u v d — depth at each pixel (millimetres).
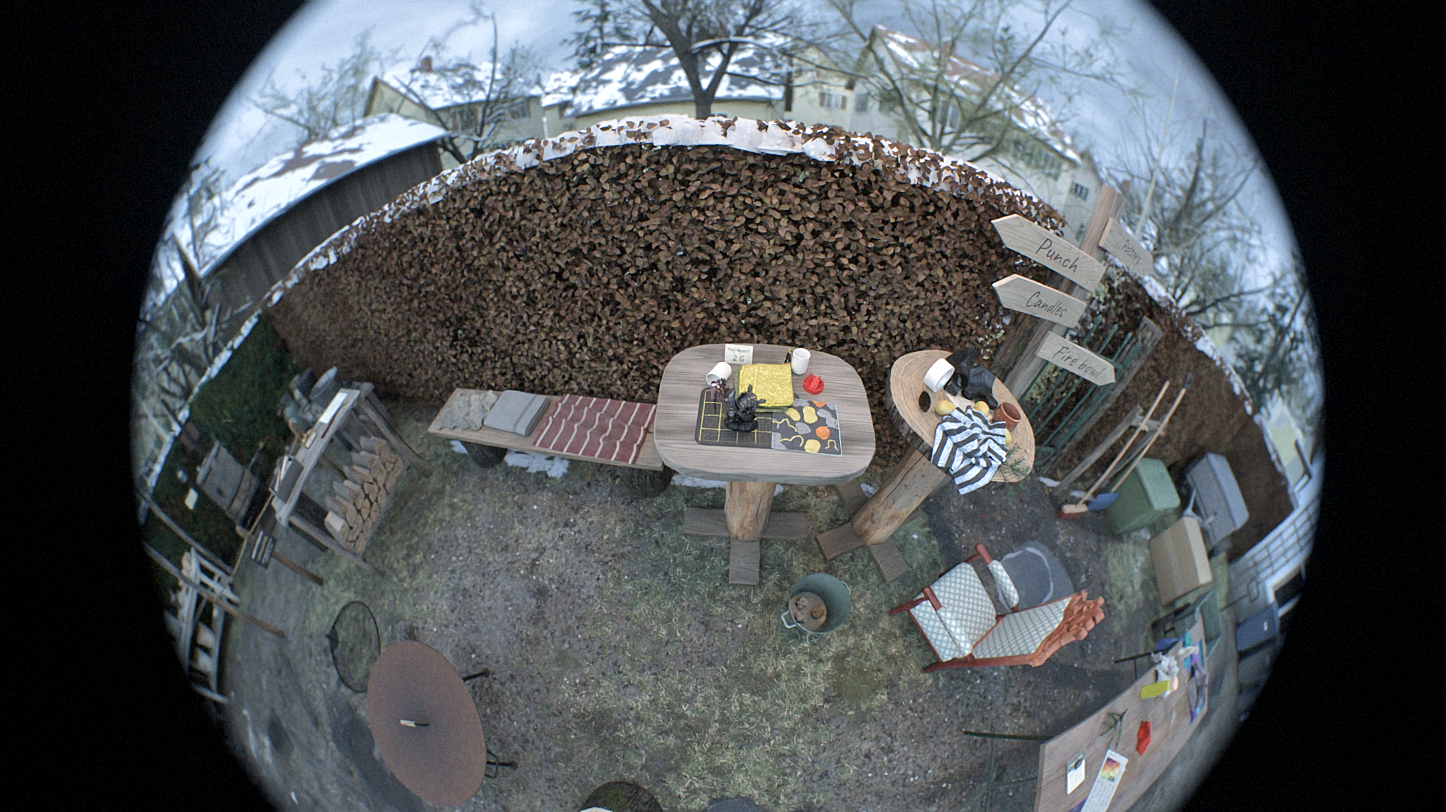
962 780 738
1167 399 1165
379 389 2142
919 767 858
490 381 1873
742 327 1517
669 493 1895
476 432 1567
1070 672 956
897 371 1056
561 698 1115
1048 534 1625
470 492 1803
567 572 1550
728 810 803
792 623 1329
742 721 1116
